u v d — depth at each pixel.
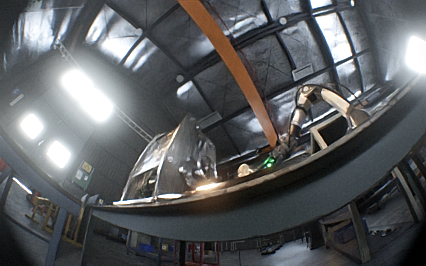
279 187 0.106
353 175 0.065
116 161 4.404
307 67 5.124
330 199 0.069
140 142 6.005
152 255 1.354
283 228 0.080
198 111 8.379
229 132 8.767
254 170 0.428
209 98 7.870
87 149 3.352
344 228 0.846
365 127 0.059
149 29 4.288
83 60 3.668
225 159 9.711
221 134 8.927
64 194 0.335
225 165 9.635
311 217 0.071
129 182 0.671
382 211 0.686
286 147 0.462
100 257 0.679
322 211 0.068
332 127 0.960
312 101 0.472
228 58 4.210
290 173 0.088
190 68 6.997
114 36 4.009
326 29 4.335
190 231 0.123
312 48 5.285
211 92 7.678
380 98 3.929
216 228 0.112
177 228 0.134
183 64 6.679
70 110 2.978
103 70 4.934
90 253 0.618
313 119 7.056
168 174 0.550
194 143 0.856
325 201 0.071
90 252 0.645
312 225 1.717
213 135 9.058
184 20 4.574
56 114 2.339
